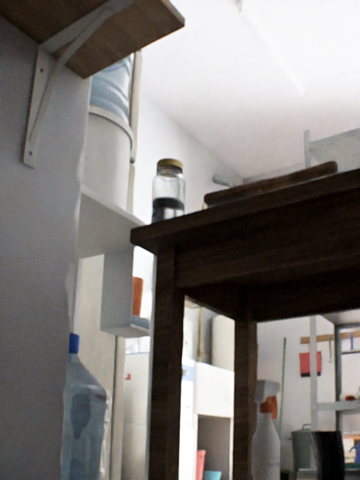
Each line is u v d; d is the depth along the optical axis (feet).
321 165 2.884
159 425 3.148
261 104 17.339
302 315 3.925
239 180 21.948
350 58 14.927
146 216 16.399
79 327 5.269
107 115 4.313
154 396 3.220
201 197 19.255
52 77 3.233
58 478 3.062
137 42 3.330
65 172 3.451
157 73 16.137
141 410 12.967
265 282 4.116
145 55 15.387
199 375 14.520
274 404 3.840
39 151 3.279
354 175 2.614
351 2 12.953
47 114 3.372
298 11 13.431
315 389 8.110
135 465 12.693
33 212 3.181
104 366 5.495
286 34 14.261
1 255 2.941
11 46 3.168
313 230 2.859
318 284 3.899
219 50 15.049
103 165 4.231
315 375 8.164
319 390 18.158
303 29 14.026
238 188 3.141
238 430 3.958
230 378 15.883
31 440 2.939
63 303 3.297
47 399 3.084
